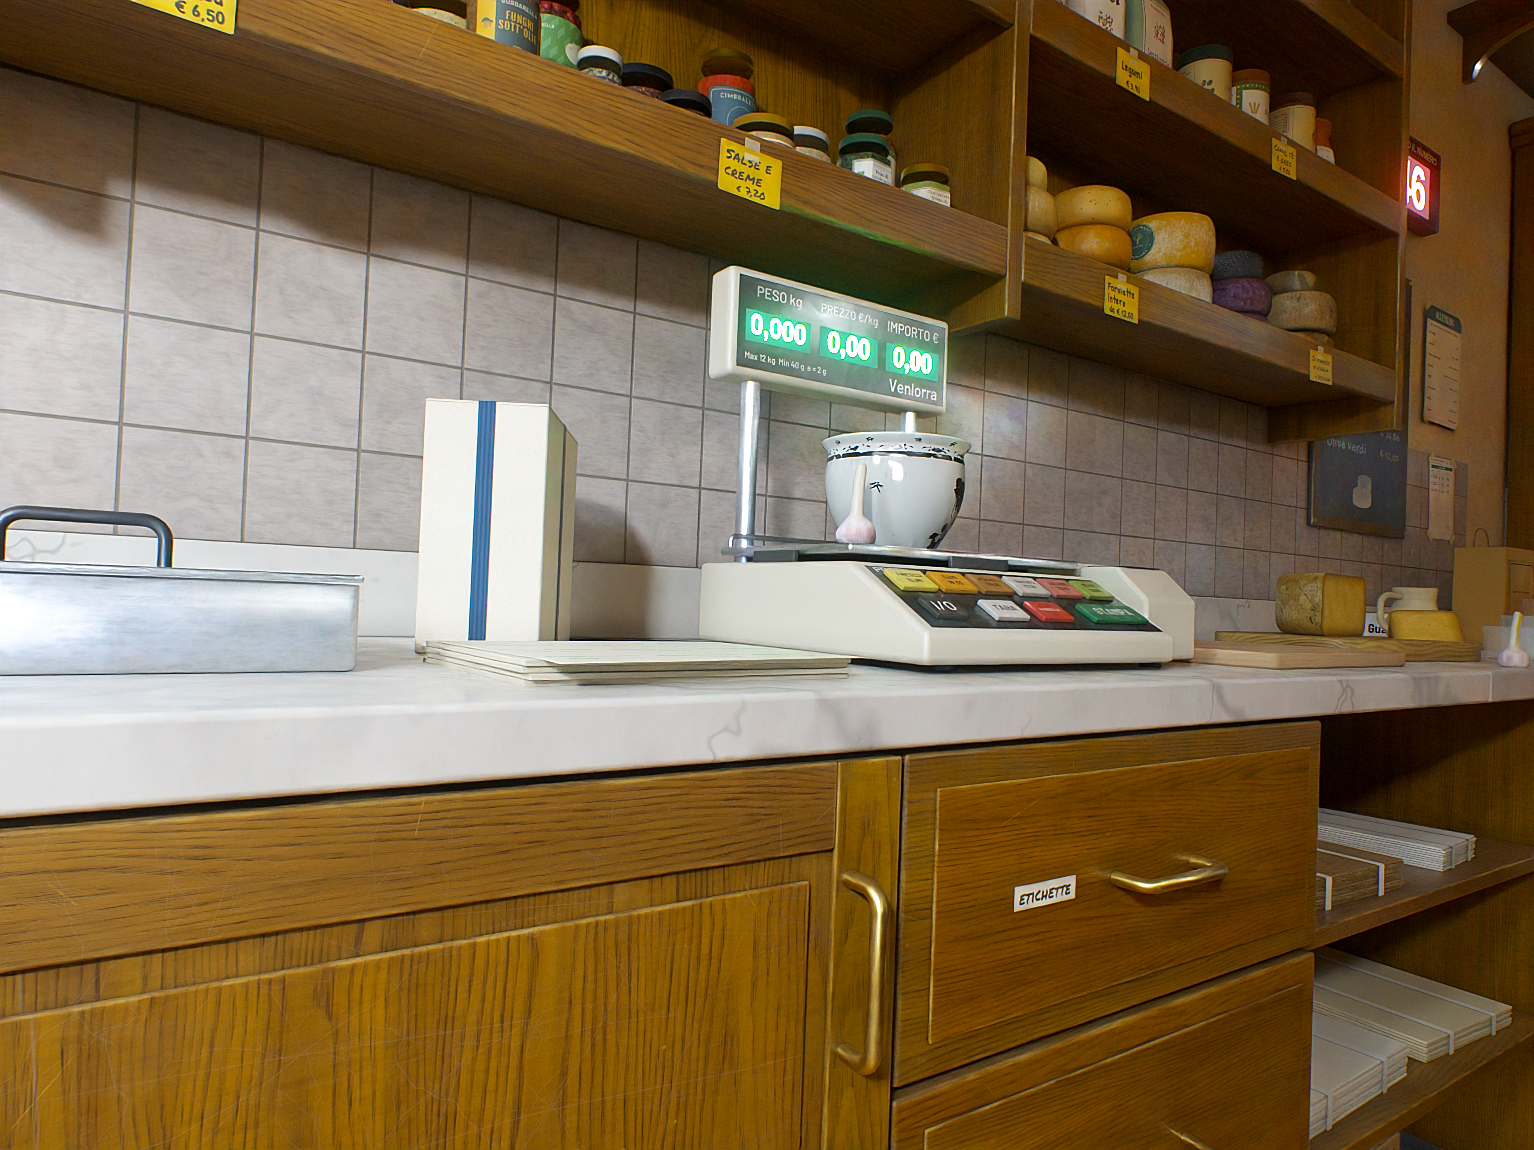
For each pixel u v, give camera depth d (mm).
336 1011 441
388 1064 454
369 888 448
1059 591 935
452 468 789
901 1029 646
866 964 621
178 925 405
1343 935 1043
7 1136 374
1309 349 1630
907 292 1347
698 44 1221
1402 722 1584
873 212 1076
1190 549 1856
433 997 466
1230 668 1028
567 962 505
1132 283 1348
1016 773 710
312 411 972
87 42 790
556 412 1120
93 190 868
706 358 1235
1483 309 2671
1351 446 2193
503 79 835
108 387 875
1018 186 1212
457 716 468
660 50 1190
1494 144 2708
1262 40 1759
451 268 1050
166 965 407
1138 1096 792
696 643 803
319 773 433
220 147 925
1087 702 744
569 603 980
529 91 849
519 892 489
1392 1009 1359
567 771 501
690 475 1223
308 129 928
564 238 1124
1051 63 1331
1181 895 826
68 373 859
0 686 464
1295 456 2079
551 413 812
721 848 558
